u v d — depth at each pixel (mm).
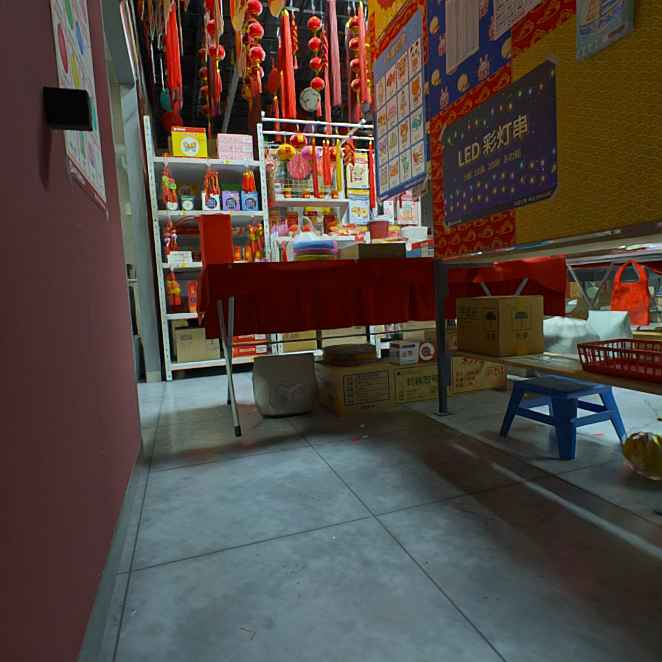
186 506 1287
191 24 5940
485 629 768
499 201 1590
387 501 1251
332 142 8035
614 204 1179
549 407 1821
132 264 4352
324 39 3712
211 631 798
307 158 3823
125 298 1555
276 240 3365
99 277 1079
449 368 2078
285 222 4143
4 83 541
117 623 831
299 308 2625
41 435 568
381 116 2405
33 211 612
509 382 2658
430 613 812
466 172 1754
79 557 696
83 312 871
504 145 1544
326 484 1383
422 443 1700
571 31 1260
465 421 1945
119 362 1288
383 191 2454
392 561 974
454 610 817
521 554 973
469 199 1750
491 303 1787
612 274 6226
